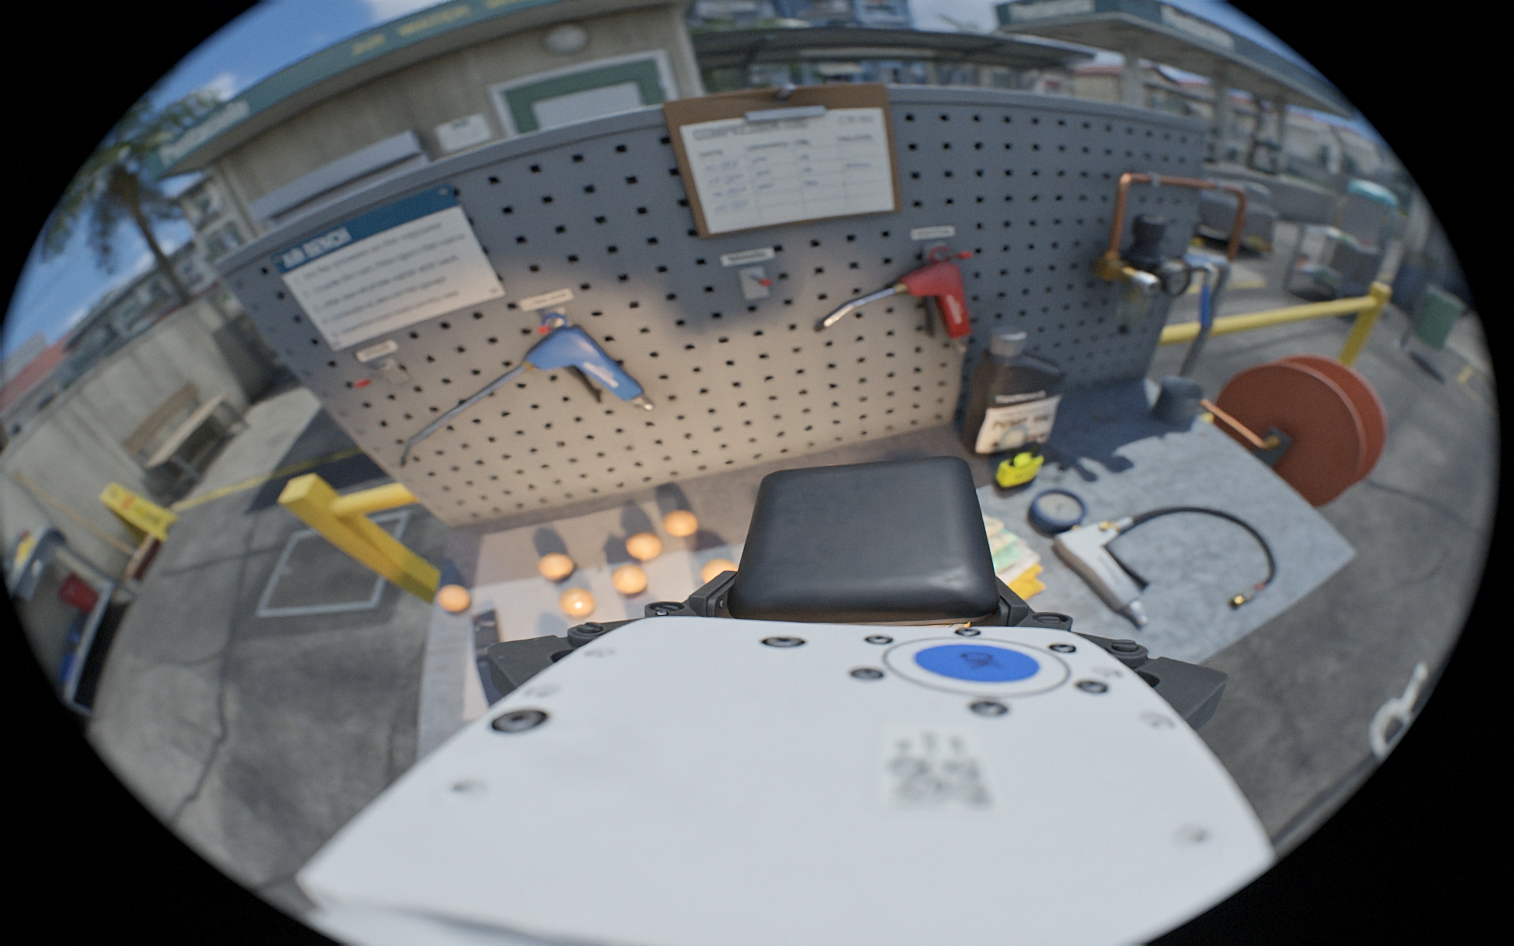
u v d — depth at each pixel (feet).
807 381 1.988
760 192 1.319
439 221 1.195
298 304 1.252
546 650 0.350
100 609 4.431
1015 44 8.088
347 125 5.312
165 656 4.340
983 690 0.188
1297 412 1.715
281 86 3.504
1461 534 2.374
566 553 2.019
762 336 1.781
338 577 5.552
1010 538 1.567
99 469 6.211
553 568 1.835
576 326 1.575
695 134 1.142
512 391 1.748
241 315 12.272
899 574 0.437
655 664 0.238
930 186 1.398
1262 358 6.411
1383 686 1.839
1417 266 6.150
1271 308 7.941
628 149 1.166
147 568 6.294
